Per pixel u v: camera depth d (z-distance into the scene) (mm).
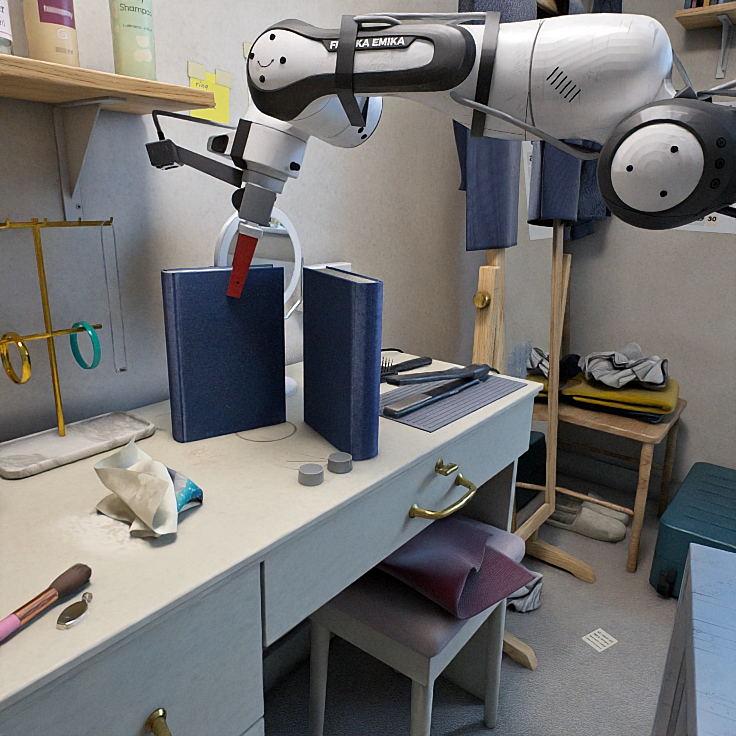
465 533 1142
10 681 422
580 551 1923
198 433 828
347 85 594
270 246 986
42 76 610
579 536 2008
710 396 2077
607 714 1320
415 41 567
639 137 474
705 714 551
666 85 527
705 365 2067
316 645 1101
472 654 1338
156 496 585
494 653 1217
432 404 989
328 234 1242
